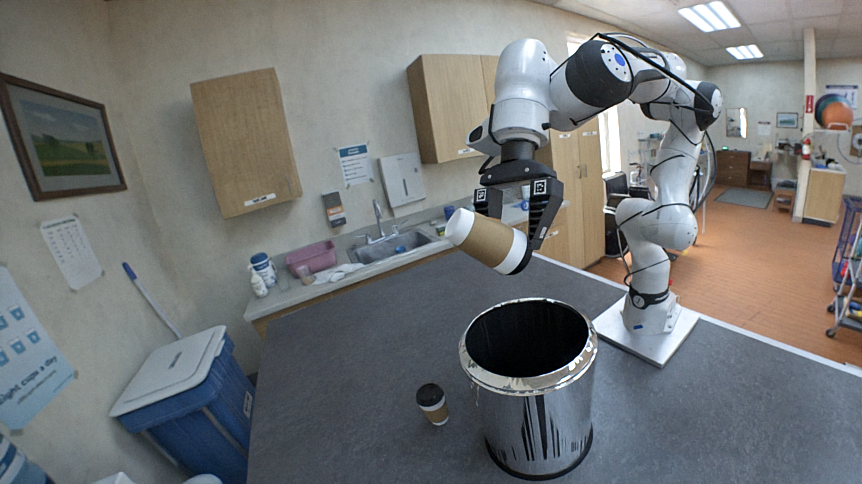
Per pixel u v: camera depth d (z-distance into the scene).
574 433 0.429
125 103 0.865
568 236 2.638
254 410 0.614
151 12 0.815
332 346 0.910
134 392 0.536
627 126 3.710
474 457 0.517
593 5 2.522
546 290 1.139
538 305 0.566
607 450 0.493
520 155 0.388
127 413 0.480
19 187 0.324
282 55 1.378
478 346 0.531
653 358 0.689
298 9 1.343
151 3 0.798
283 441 0.531
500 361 0.590
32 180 0.360
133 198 0.917
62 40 0.441
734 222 3.669
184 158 1.160
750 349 0.644
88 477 0.305
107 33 0.688
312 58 1.498
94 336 0.517
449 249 1.791
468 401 0.668
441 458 0.517
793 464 0.340
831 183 2.775
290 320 1.088
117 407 0.471
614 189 3.184
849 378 0.443
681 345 0.731
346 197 1.866
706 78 5.468
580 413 0.420
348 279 1.404
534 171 0.366
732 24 2.727
